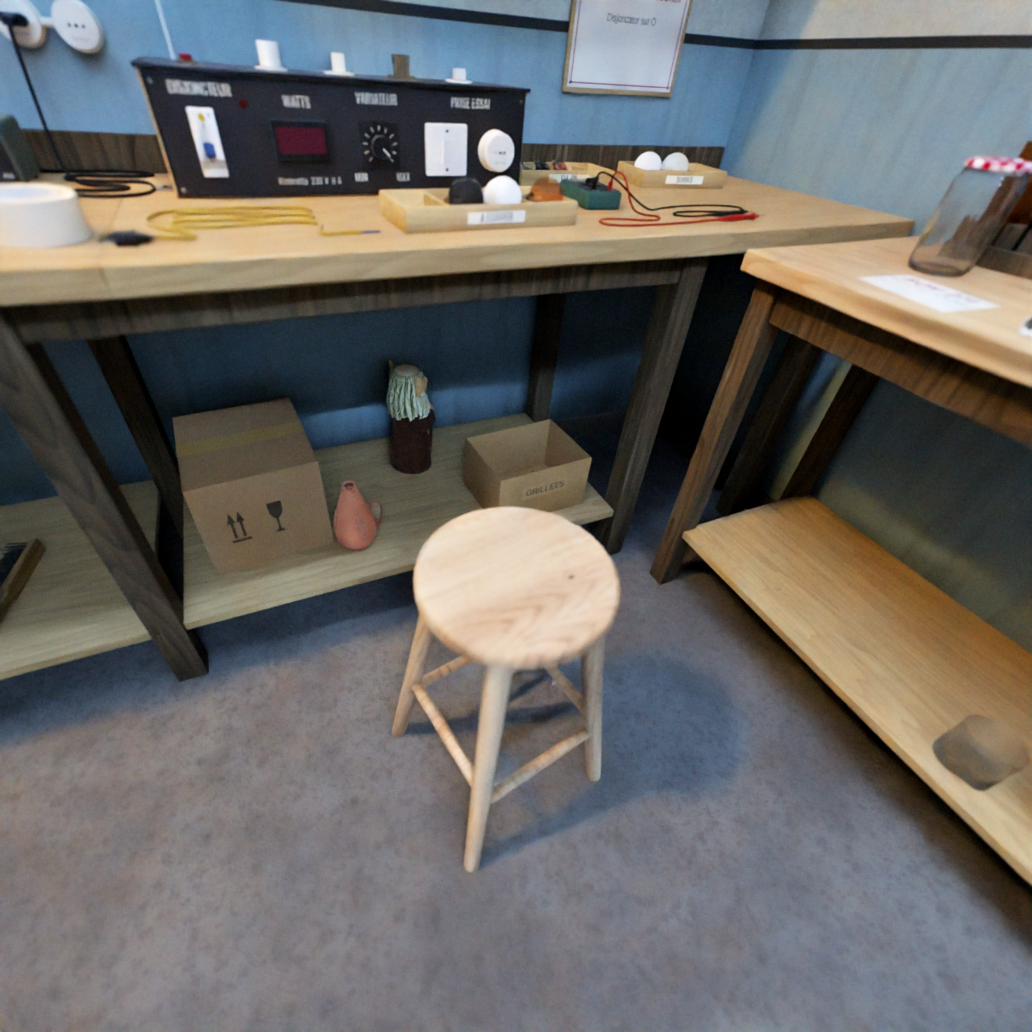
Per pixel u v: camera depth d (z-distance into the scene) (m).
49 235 0.630
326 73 0.923
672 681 1.210
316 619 1.285
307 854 0.907
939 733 0.932
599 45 1.195
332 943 0.819
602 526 1.471
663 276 0.983
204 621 1.068
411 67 1.091
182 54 0.805
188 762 1.012
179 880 0.870
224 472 1.043
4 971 0.780
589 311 1.648
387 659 1.212
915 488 1.232
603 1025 0.767
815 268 0.845
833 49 1.190
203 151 0.825
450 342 1.524
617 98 1.288
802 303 0.888
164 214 0.791
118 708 1.085
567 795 1.006
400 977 0.793
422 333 1.471
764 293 0.938
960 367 0.708
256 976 0.786
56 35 0.885
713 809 1.001
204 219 0.767
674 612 1.366
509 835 0.948
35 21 0.847
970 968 0.846
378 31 1.036
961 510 1.158
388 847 0.922
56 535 1.213
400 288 0.802
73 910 0.835
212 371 1.308
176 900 0.850
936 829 0.999
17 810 0.936
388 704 1.128
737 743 1.104
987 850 0.978
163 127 0.808
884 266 0.877
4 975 0.777
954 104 1.024
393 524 1.308
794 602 1.148
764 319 0.950
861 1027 0.785
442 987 0.787
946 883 0.933
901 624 1.117
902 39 1.076
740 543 1.285
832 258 0.900
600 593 0.678
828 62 1.204
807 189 1.304
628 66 1.246
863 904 0.900
